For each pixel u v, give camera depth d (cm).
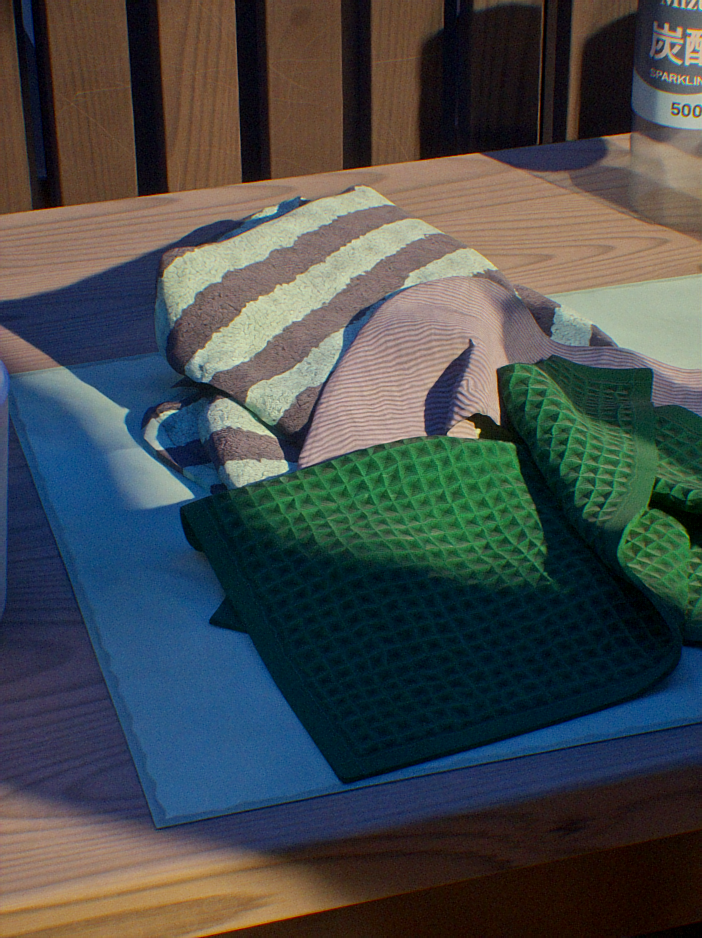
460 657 81.6
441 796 75.4
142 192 318.5
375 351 93.8
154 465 94.8
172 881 72.6
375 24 124.1
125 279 110.9
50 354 103.9
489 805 75.2
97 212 118.0
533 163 123.2
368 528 86.3
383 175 122.0
